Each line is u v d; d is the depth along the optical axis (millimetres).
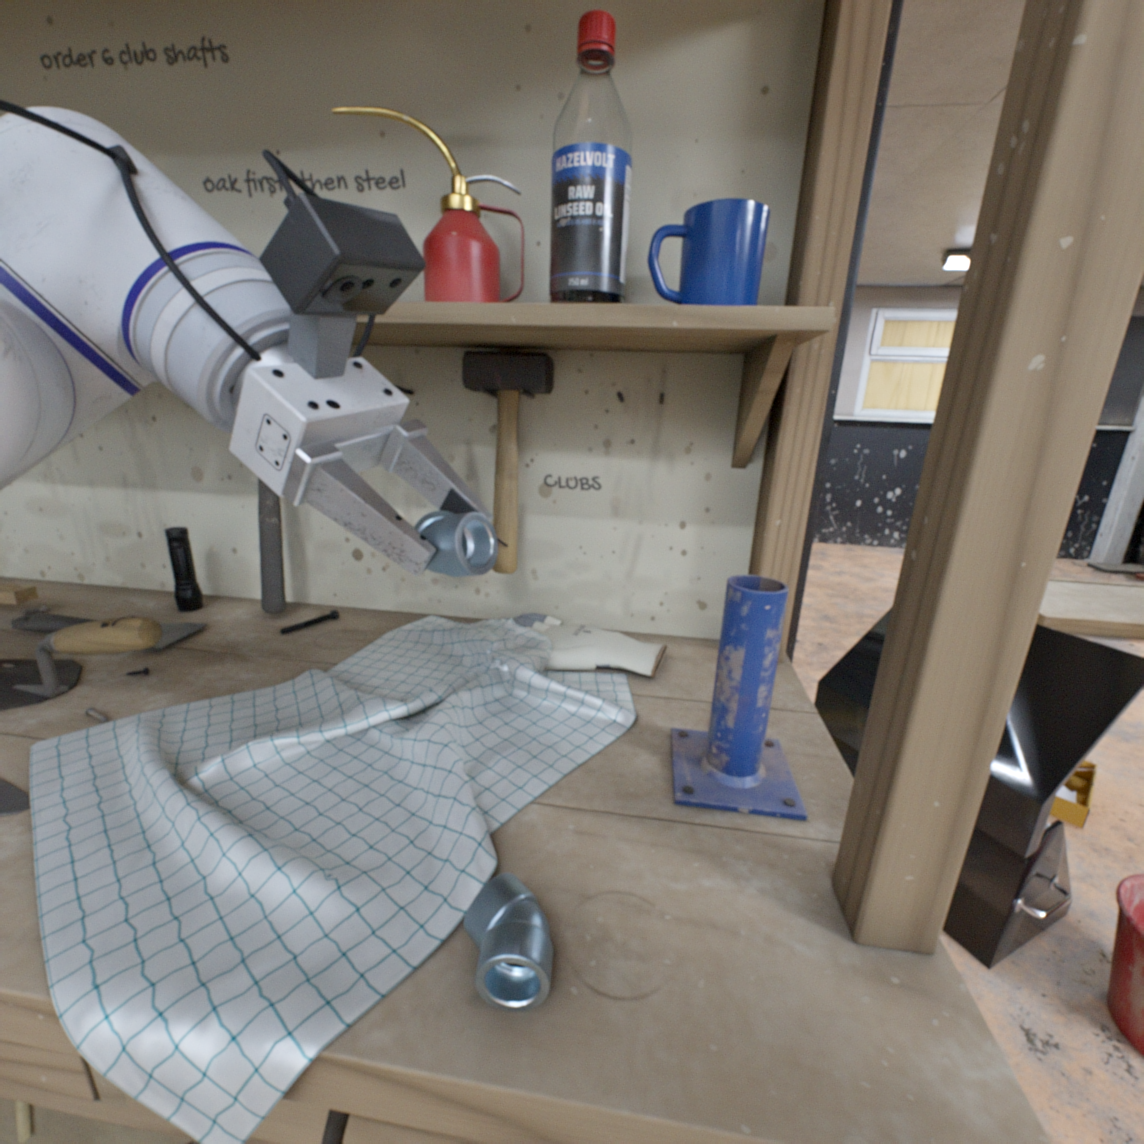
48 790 408
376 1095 255
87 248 295
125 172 295
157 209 306
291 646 665
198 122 640
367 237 270
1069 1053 1034
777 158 571
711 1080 248
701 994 284
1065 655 1206
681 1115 235
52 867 342
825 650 2782
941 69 1722
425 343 639
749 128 567
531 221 620
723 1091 244
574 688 534
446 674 604
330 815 393
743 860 371
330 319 298
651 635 737
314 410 295
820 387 575
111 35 627
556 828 393
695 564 708
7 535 849
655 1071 250
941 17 1502
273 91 620
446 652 654
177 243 300
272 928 308
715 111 567
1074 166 200
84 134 312
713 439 660
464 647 636
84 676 578
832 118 509
